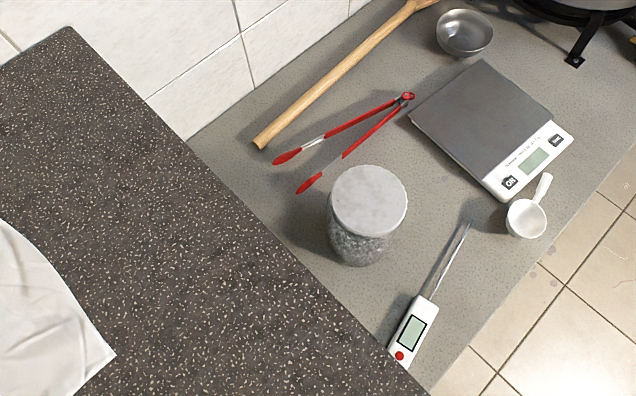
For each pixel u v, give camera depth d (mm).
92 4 426
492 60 772
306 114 725
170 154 358
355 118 693
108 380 287
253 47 668
